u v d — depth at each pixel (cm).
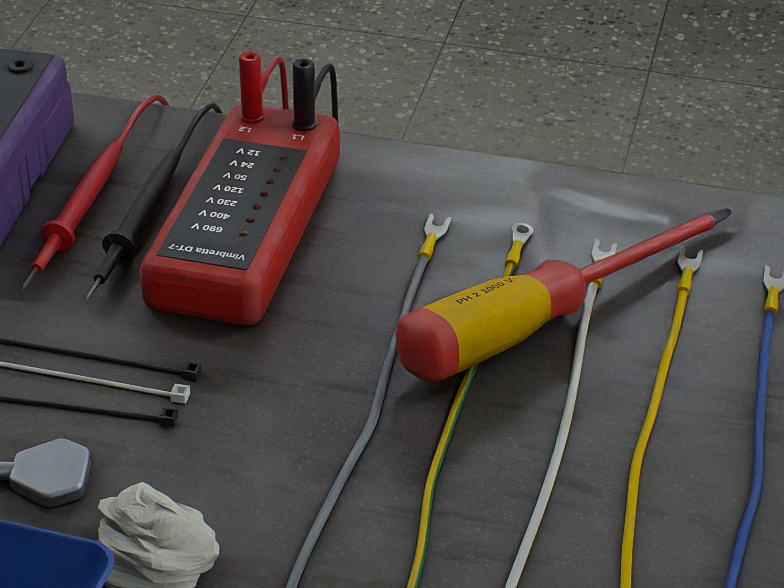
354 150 99.4
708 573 75.8
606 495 79.3
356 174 97.6
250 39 273.1
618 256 89.7
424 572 75.7
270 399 83.8
